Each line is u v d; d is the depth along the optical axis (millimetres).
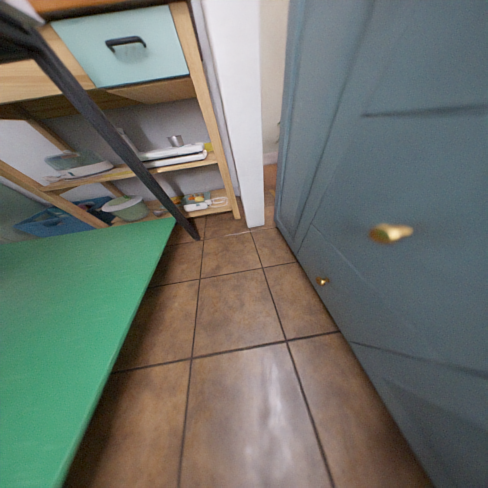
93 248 547
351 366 354
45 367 264
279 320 455
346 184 225
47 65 263
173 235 899
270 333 429
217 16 263
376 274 212
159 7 303
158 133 789
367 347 275
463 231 118
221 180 1099
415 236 152
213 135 523
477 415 139
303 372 357
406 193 150
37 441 198
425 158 129
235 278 595
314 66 229
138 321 507
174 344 438
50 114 640
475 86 96
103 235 614
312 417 304
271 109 1446
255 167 531
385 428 282
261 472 263
